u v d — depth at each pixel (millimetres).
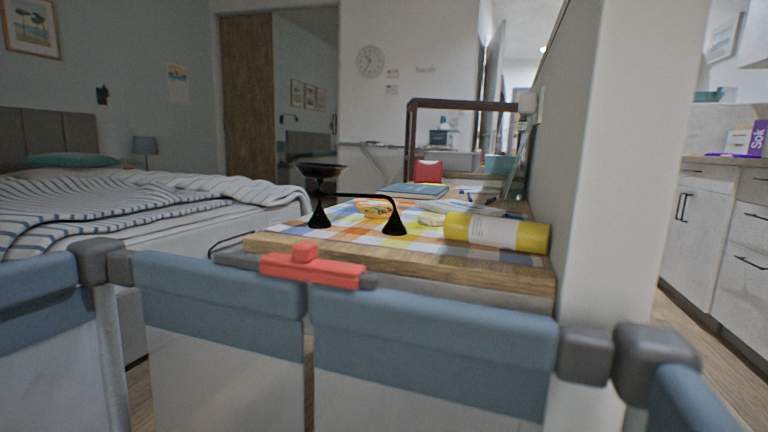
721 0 3114
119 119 3223
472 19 3231
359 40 3582
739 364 1579
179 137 3829
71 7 2798
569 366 288
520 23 5132
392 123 3627
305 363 1462
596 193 340
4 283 364
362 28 3552
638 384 260
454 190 1146
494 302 411
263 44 3965
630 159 326
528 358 296
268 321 390
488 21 4237
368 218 663
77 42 2859
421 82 3467
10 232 1195
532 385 311
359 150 3789
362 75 3636
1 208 1374
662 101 312
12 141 2502
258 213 2039
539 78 1016
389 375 354
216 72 4168
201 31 3963
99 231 1363
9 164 2498
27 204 1582
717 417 193
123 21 3174
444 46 3345
